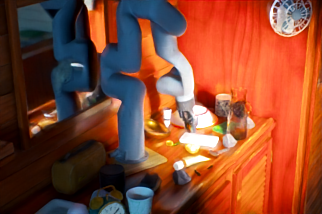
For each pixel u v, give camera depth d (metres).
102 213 1.586
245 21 2.365
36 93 1.776
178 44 2.565
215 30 2.449
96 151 1.921
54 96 1.857
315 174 2.662
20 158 1.783
